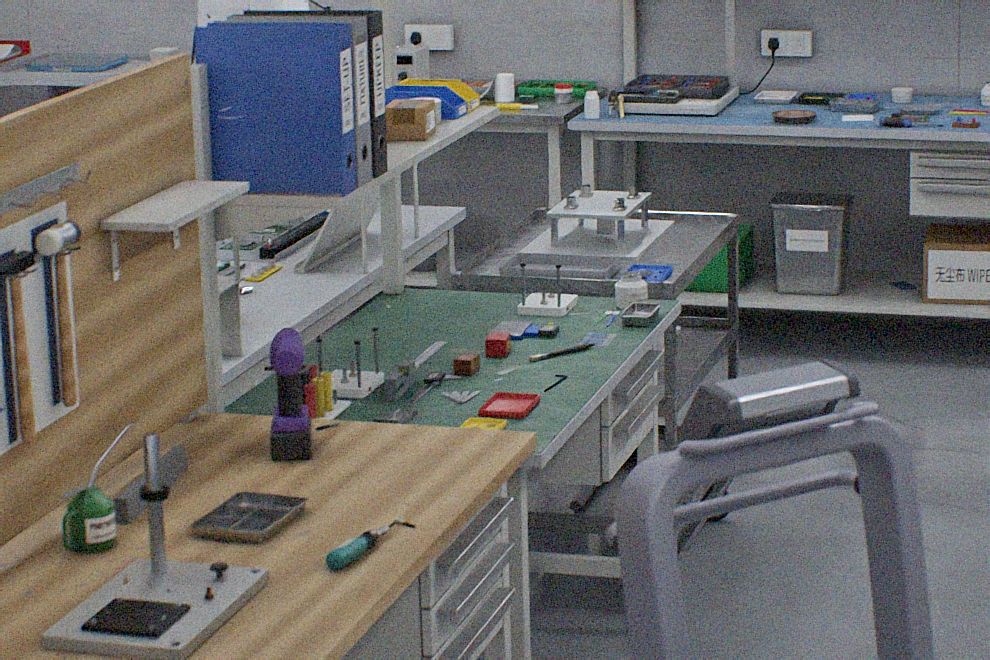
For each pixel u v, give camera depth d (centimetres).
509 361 523.0
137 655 352.2
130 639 353.9
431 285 859.4
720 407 354.2
